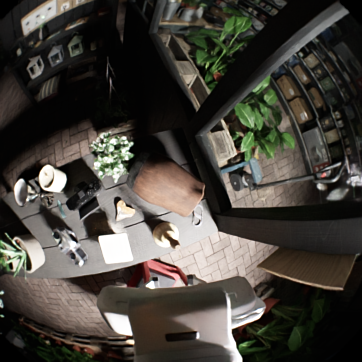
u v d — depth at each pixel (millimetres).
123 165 375
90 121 1417
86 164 479
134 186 396
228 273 1533
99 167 364
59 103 1334
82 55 978
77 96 1405
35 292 816
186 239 524
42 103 1212
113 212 481
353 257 69
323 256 147
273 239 293
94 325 1001
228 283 174
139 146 533
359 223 76
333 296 1043
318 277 114
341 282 57
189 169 563
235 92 297
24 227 360
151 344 54
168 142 559
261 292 1402
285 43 123
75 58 956
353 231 87
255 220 347
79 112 1394
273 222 287
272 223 290
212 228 552
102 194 480
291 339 276
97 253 443
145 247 488
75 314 968
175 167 402
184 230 528
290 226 239
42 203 408
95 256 439
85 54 988
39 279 930
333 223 136
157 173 378
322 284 93
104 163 361
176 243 368
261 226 328
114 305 127
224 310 68
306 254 192
